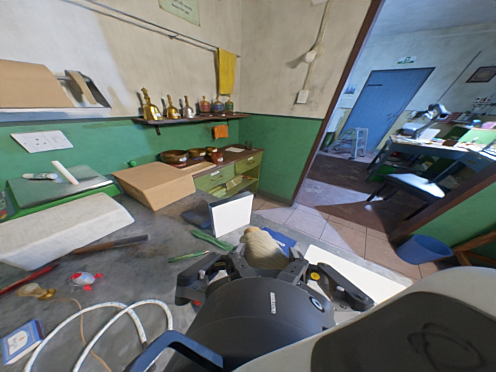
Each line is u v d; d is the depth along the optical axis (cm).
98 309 30.5
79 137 68.5
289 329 5.1
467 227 99.9
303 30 88.9
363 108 359.5
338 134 416.4
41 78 46.8
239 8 97.3
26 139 55.6
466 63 256.1
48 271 36.7
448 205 98.3
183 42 82.3
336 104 100.1
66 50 55.4
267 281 7.9
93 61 61.4
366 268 40.1
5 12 44.5
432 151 181.6
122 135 80.6
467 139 208.4
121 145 82.4
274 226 52.6
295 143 130.5
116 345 26.2
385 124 354.7
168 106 83.7
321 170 274.7
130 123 80.9
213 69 103.0
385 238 137.8
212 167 100.9
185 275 11.6
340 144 382.1
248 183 161.1
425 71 282.7
